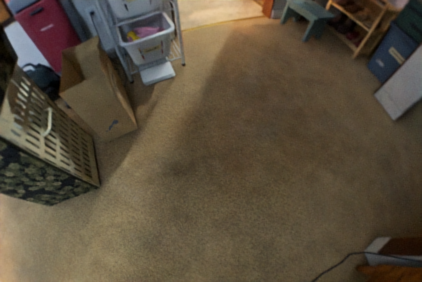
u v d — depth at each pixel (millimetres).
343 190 757
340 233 673
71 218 722
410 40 713
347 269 598
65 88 593
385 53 938
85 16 850
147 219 732
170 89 1024
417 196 703
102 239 688
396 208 691
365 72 1117
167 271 640
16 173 422
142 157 852
